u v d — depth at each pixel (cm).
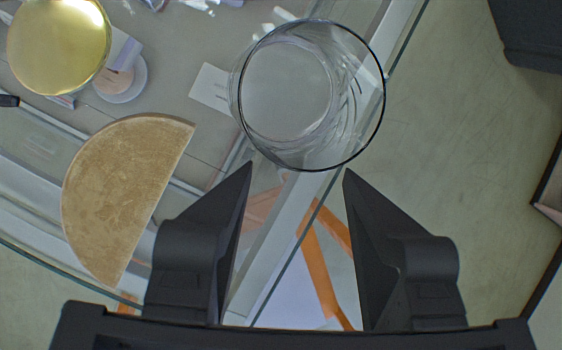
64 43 22.6
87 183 25.4
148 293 10.8
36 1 21.6
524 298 169.8
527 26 116.0
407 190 140.1
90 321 9.9
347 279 142.0
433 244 12.4
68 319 9.8
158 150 26.2
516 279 164.9
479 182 147.4
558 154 151.2
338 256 139.1
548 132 152.2
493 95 141.2
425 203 143.1
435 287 12.0
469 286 157.7
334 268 139.7
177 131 26.3
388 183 137.7
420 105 134.6
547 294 162.6
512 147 148.3
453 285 12.1
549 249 167.2
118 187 25.9
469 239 152.0
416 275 12.0
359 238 16.7
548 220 162.7
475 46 135.3
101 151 25.4
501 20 129.3
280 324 102.9
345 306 144.3
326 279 114.7
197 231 11.9
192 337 10.0
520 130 147.8
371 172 135.3
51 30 22.2
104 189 25.7
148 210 26.6
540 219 161.0
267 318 101.6
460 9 131.0
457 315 11.3
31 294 116.2
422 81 133.0
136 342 9.8
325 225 79.7
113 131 25.4
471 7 131.9
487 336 10.7
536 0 104.5
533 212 158.8
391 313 12.8
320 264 113.2
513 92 143.4
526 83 144.2
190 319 10.4
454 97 137.2
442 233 147.9
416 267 12.0
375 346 10.3
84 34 22.9
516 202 154.7
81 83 23.6
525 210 157.1
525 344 10.4
